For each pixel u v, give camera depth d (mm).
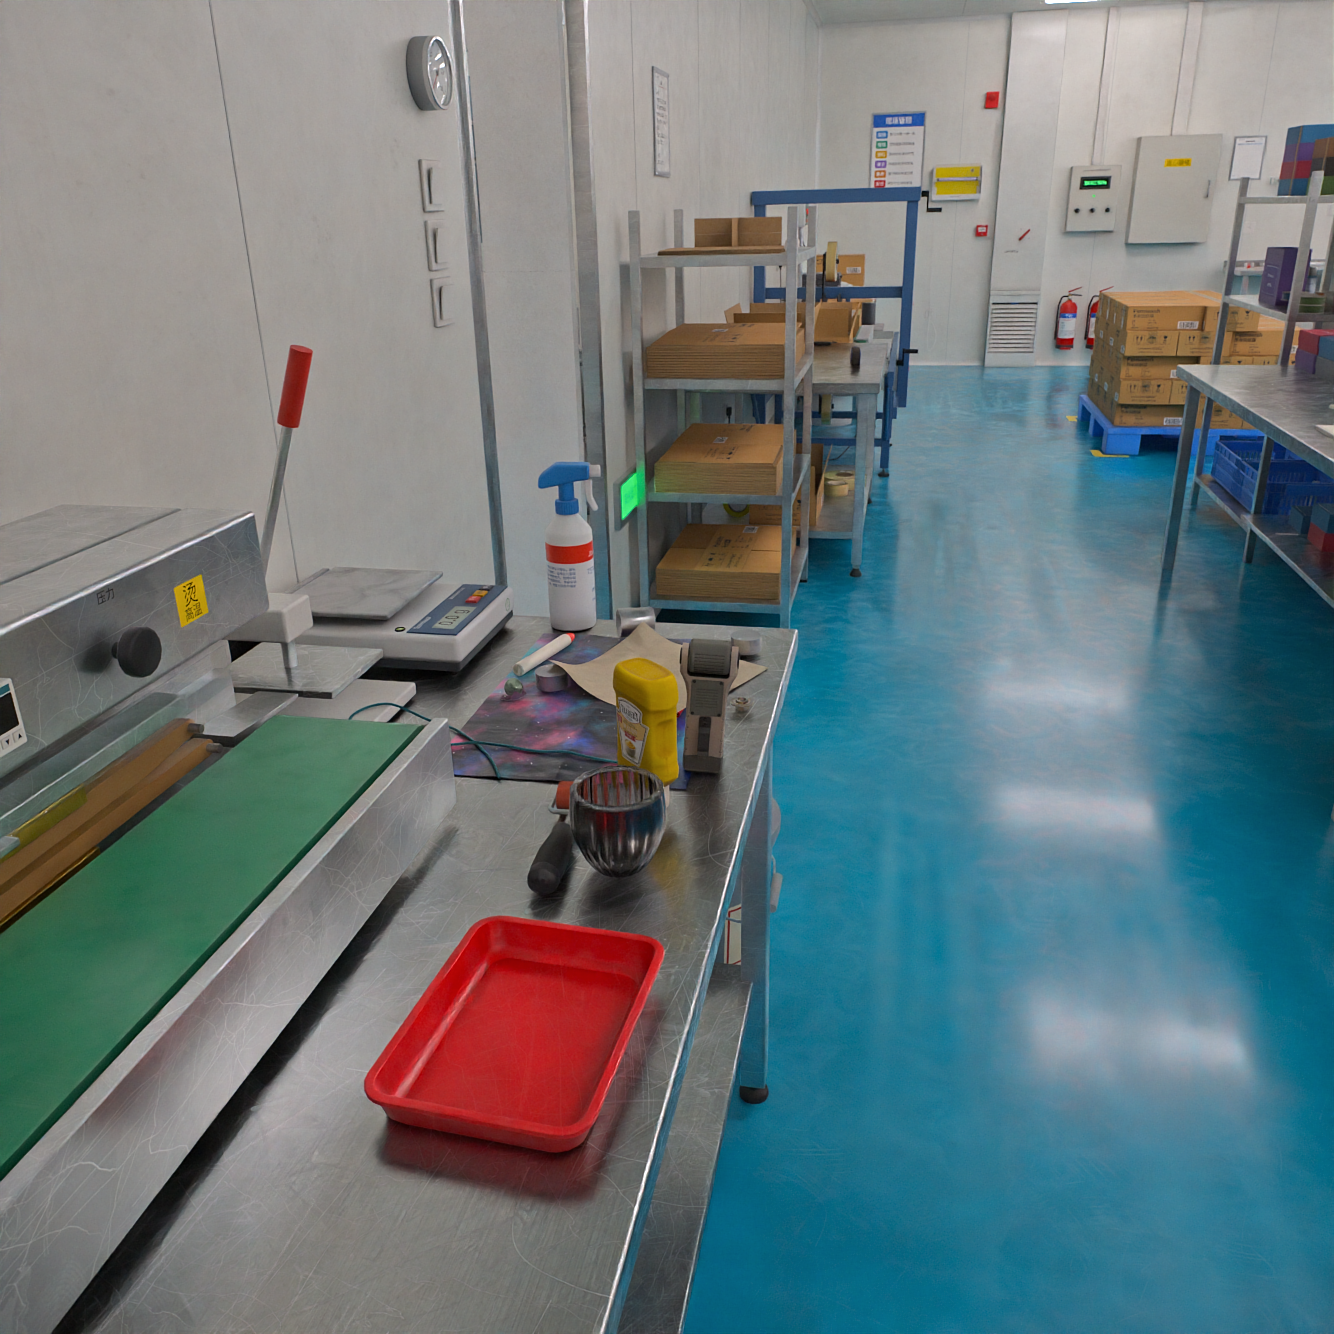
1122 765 2874
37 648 788
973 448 6610
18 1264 557
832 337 5361
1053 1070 1873
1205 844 2514
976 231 9565
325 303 1689
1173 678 3384
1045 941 2199
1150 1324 1447
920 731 3087
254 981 755
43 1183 571
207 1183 691
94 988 704
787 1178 1678
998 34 9028
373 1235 653
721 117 4969
